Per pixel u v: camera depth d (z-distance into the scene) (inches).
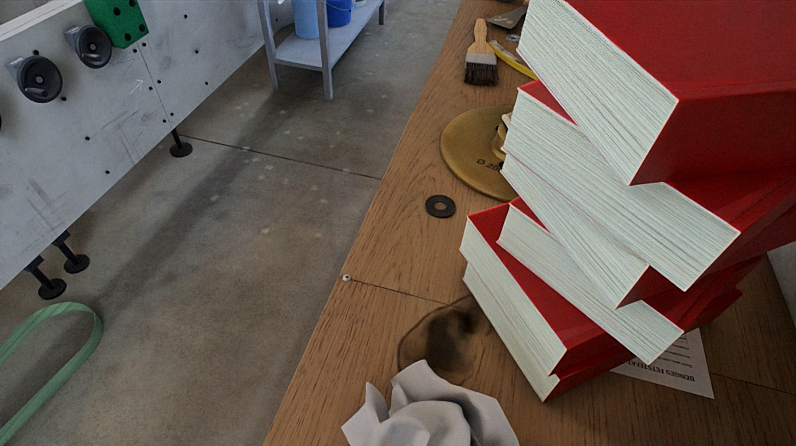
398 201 19.92
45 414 48.35
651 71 7.11
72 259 60.24
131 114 62.88
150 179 73.92
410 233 18.65
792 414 14.14
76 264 61.06
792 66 7.40
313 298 59.57
